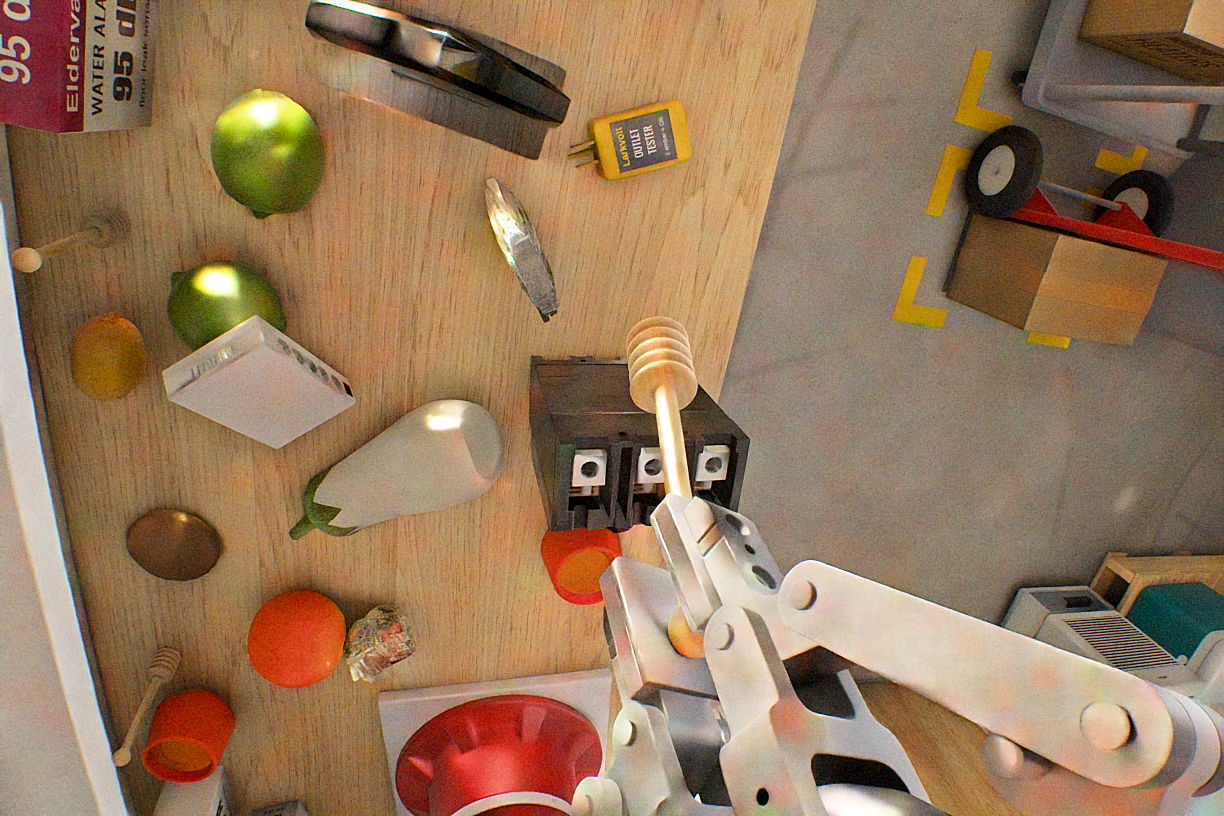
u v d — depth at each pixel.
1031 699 0.073
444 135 0.425
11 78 0.271
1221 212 1.460
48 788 0.262
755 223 0.501
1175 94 1.024
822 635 0.102
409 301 0.466
